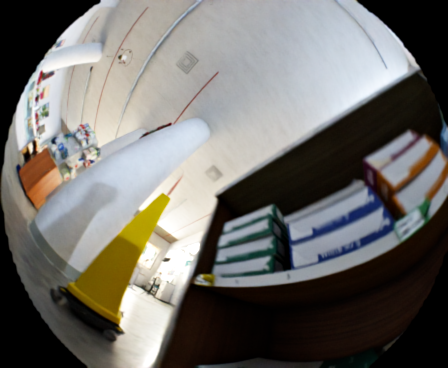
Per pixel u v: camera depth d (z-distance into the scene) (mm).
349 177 437
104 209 974
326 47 1547
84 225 746
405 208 94
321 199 539
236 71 2555
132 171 1362
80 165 1730
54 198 589
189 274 349
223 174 4550
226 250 385
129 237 626
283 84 2523
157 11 1288
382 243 100
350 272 135
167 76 2811
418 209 62
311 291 216
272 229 316
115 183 1138
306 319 373
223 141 3834
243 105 3083
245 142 3717
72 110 3687
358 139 339
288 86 2522
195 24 1758
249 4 1210
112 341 186
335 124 342
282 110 2938
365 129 307
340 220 197
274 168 505
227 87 2857
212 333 279
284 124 3149
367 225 147
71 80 2449
